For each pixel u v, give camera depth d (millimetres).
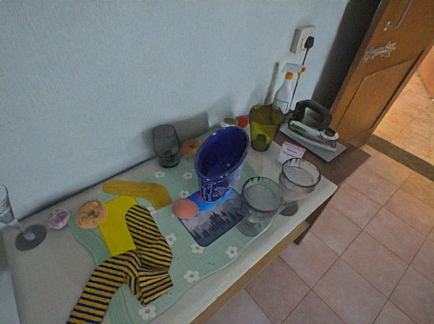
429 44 1479
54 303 524
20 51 457
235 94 958
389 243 1509
